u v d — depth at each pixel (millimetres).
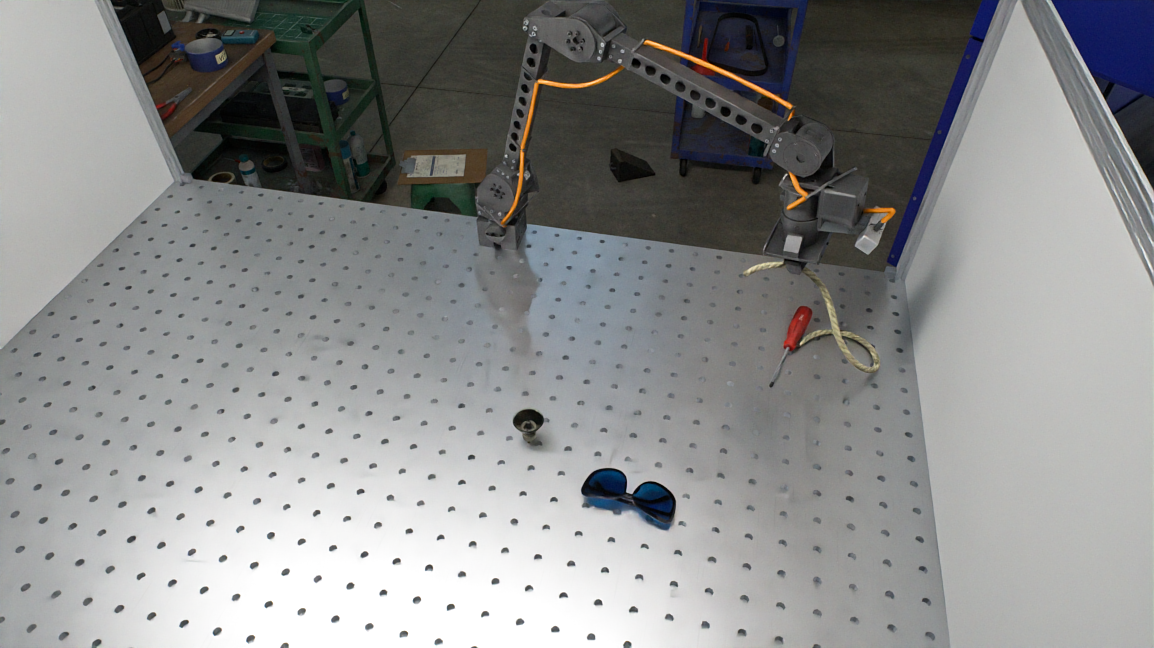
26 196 1423
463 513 1177
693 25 3229
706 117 3408
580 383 1363
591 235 1662
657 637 1041
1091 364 782
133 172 1674
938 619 1060
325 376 1374
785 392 1355
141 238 1653
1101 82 2215
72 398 1337
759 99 3118
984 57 1226
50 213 1480
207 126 2681
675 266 1590
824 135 1119
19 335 1445
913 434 1284
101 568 1112
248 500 1192
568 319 1478
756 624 1054
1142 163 2244
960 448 1109
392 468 1235
